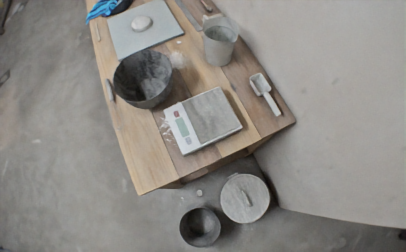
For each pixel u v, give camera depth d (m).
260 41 0.773
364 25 0.321
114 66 0.863
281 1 0.532
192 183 1.548
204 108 0.743
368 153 0.466
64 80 1.826
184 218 1.305
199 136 0.715
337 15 0.376
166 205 1.502
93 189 1.528
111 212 1.480
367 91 0.398
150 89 0.820
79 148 1.624
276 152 1.132
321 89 0.567
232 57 0.867
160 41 0.876
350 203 0.615
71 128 1.676
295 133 0.841
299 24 0.518
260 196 1.228
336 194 0.691
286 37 0.608
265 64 0.827
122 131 0.777
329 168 0.684
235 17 0.859
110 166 1.583
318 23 0.448
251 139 0.765
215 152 0.753
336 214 0.731
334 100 0.531
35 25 2.135
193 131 0.729
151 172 0.733
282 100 0.810
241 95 0.815
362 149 0.485
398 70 0.290
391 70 0.308
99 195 1.516
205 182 1.550
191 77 0.839
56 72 1.860
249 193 1.235
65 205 1.483
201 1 0.966
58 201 1.490
